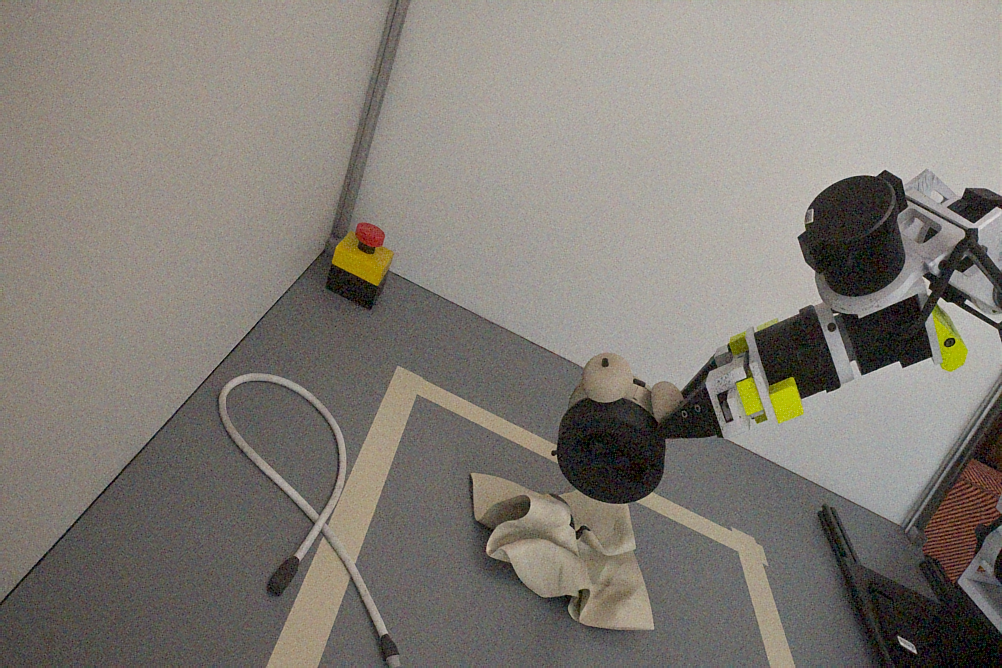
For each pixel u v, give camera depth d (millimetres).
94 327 466
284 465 676
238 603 540
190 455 636
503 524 670
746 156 985
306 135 783
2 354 380
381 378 859
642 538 824
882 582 916
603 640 669
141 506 571
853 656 813
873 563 1007
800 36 929
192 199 549
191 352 659
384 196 1061
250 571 567
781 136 972
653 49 954
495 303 1097
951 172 962
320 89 776
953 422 1077
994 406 1041
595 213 1035
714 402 556
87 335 461
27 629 460
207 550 565
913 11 905
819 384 575
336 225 1063
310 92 746
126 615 495
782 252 1023
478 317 1101
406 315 1009
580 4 946
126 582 515
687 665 689
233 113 571
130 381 549
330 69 787
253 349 798
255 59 577
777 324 596
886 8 907
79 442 500
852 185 529
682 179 1005
